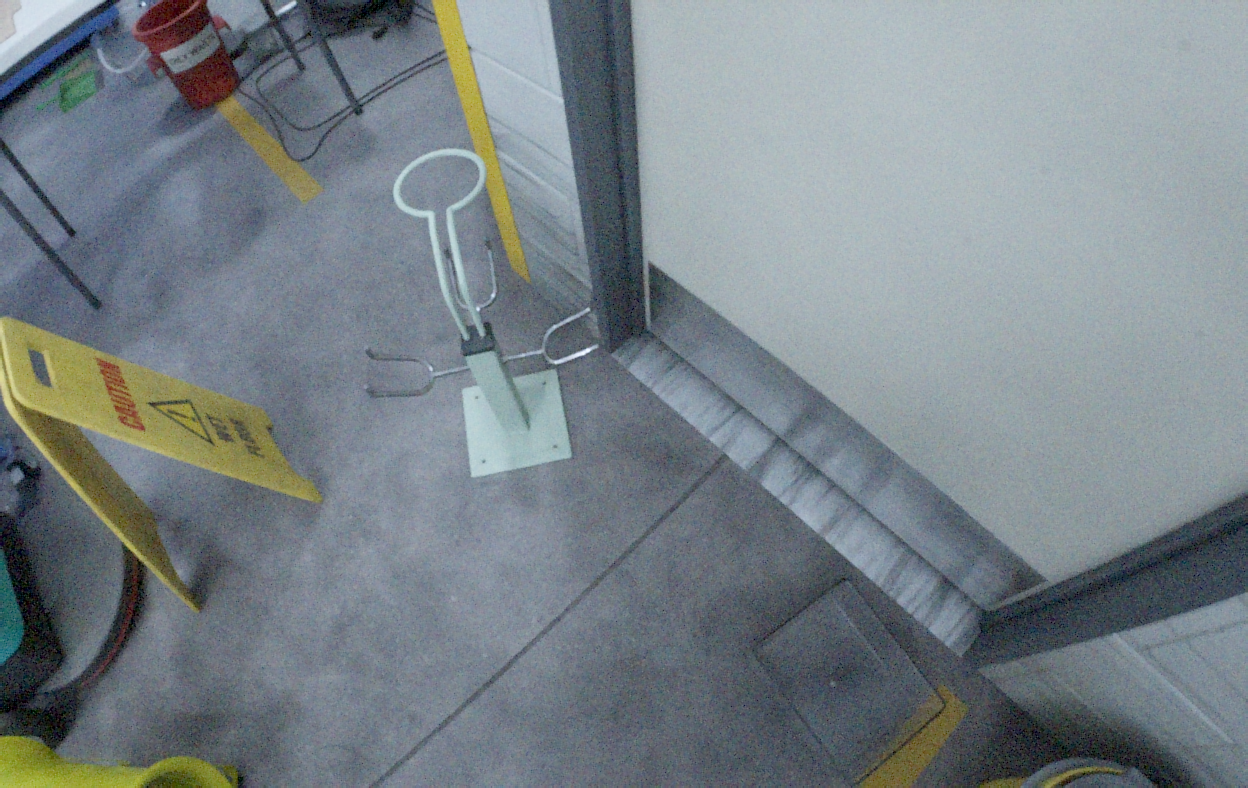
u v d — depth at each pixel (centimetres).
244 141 178.6
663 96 78.9
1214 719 55.2
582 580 110.8
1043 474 70.6
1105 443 59.6
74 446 84.5
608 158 89.9
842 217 70.3
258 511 119.5
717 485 117.8
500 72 86.4
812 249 78.2
